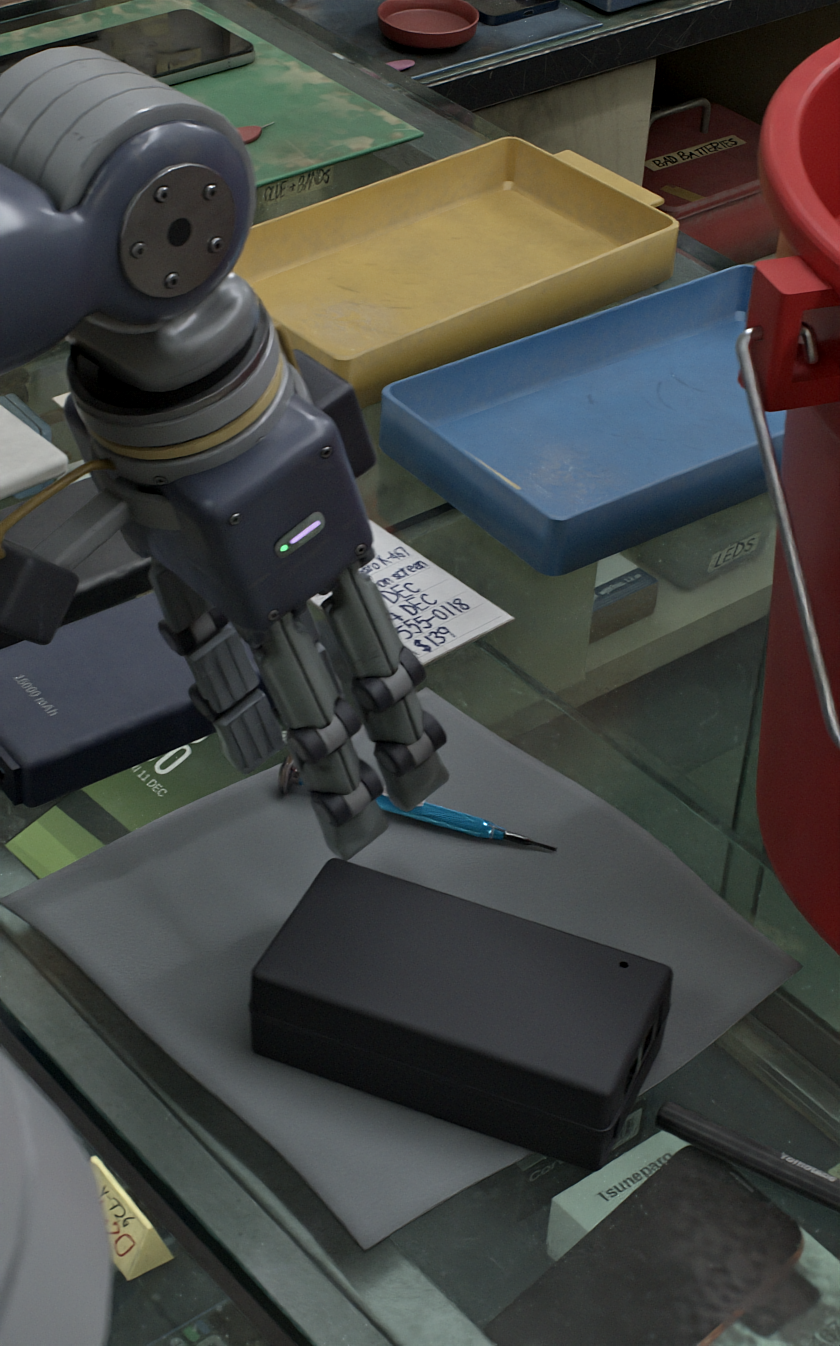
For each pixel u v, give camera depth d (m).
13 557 0.726
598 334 1.158
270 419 0.736
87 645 0.946
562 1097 0.764
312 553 0.756
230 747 0.882
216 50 1.408
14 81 0.679
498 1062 0.767
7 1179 0.280
